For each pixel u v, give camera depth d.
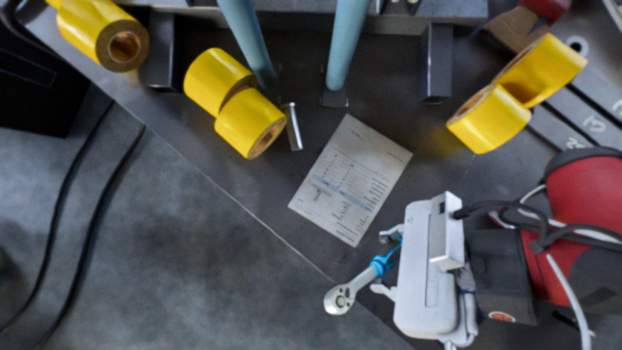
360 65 0.704
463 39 0.709
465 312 0.311
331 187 0.691
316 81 0.702
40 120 1.285
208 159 0.692
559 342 0.683
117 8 0.604
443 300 0.316
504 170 0.698
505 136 0.570
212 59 0.566
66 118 1.399
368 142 0.696
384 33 0.703
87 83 1.433
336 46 0.480
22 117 1.210
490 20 0.711
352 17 0.385
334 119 0.699
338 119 0.699
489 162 0.698
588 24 0.713
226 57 0.587
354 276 0.685
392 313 0.682
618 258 0.238
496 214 0.675
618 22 0.708
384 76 0.704
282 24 0.679
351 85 0.702
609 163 0.299
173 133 0.694
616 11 0.702
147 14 0.658
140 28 0.633
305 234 0.687
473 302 0.309
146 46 0.678
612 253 0.241
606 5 0.713
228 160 0.692
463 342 0.290
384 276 0.685
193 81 0.569
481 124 0.580
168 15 0.644
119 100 0.696
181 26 0.683
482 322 0.683
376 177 0.693
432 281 0.341
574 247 0.260
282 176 0.692
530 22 0.691
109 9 0.583
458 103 0.703
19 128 1.216
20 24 1.079
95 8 0.570
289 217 0.689
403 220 0.691
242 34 0.439
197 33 0.704
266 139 0.663
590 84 0.697
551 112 0.704
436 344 0.680
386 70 0.704
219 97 0.564
